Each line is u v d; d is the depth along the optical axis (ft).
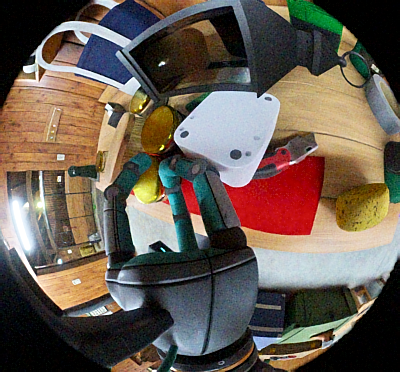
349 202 0.202
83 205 10.862
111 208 0.220
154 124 0.575
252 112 0.322
